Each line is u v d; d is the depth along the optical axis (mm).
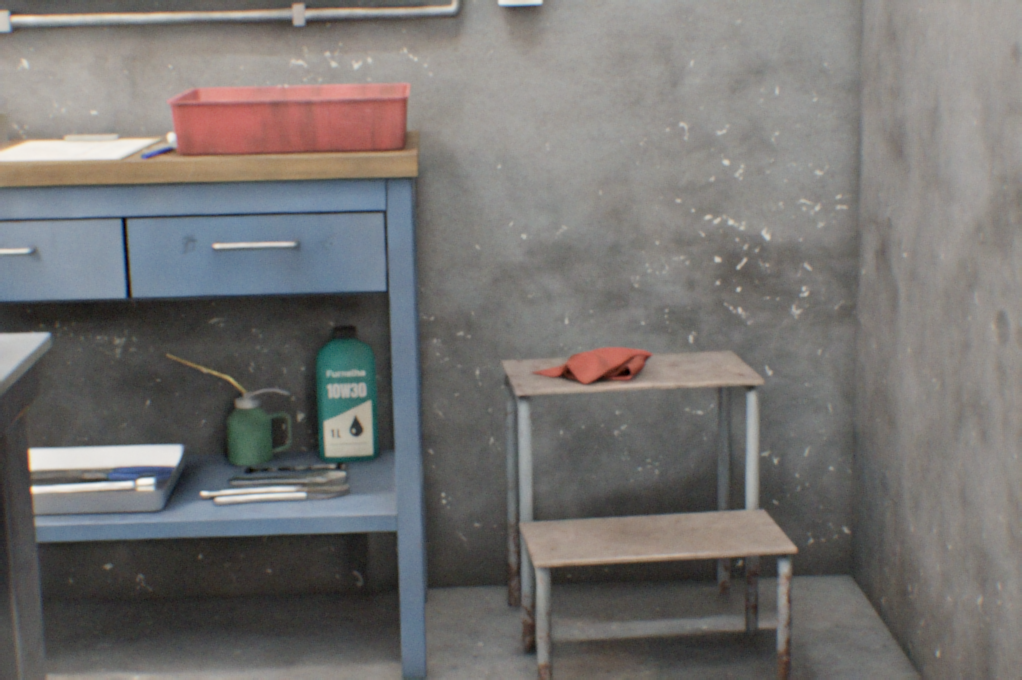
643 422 3321
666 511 3357
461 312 3265
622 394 3309
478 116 3196
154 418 3282
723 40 3186
